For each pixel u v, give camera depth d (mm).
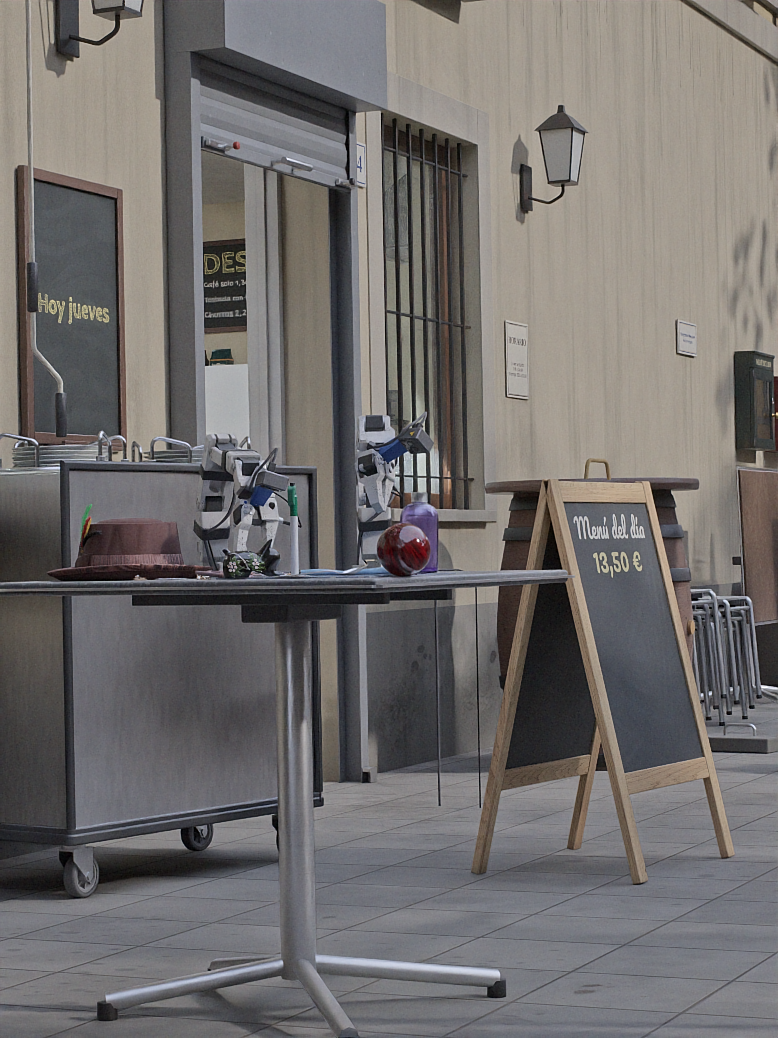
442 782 7745
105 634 5323
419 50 8573
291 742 3926
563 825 6504
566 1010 3932
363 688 7798
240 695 5690
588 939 4631
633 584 5702
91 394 6418
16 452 5460
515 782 5632
